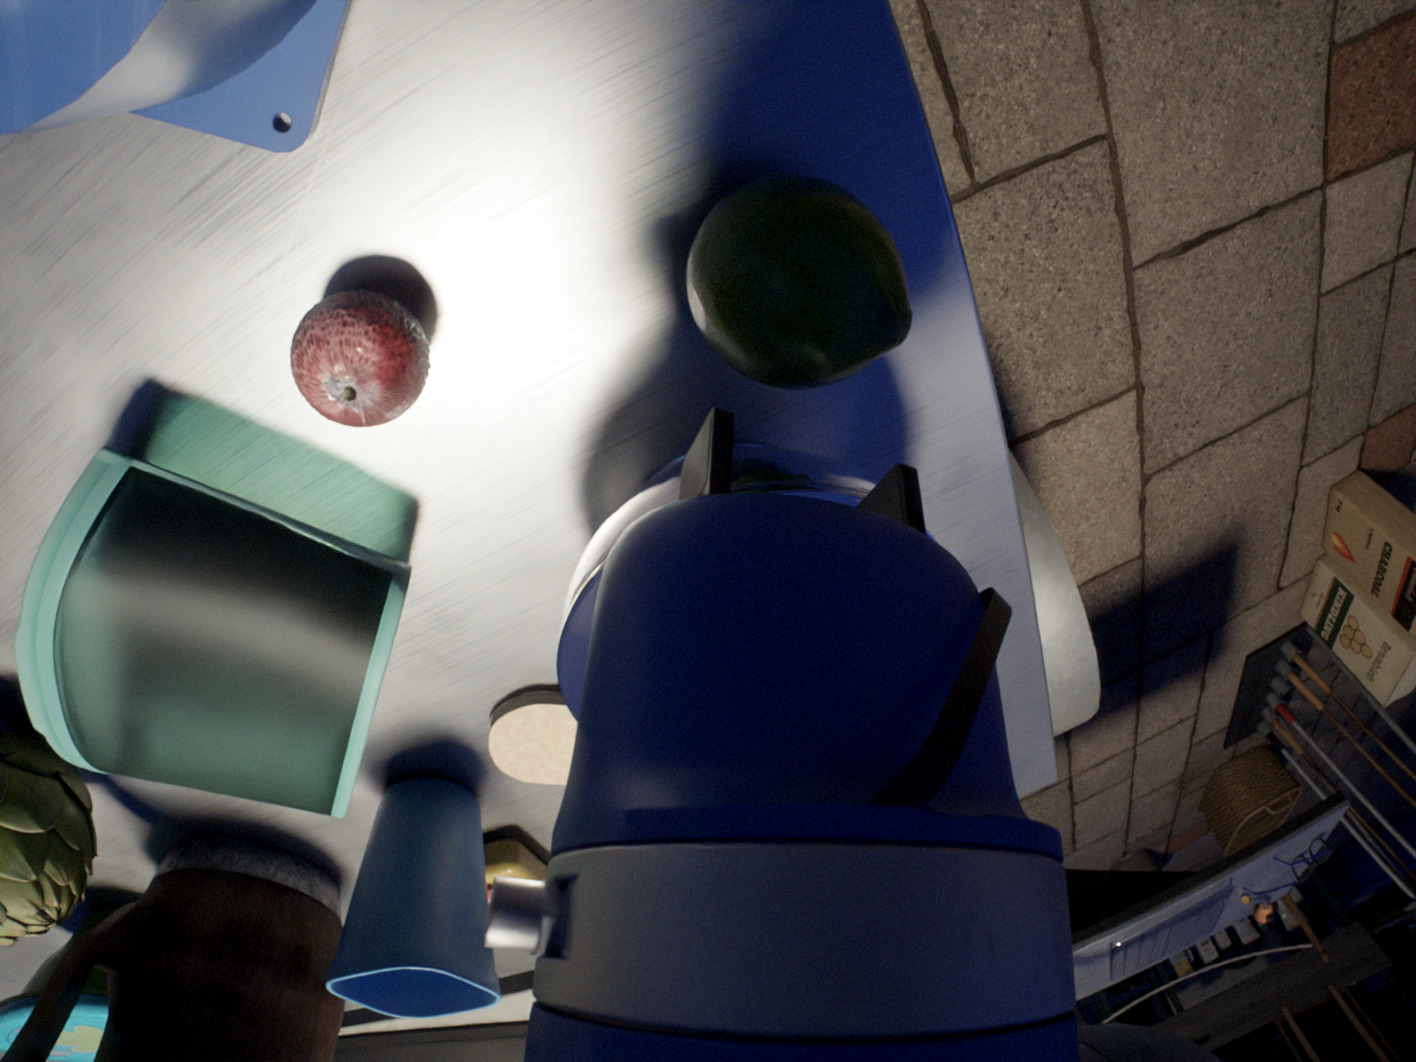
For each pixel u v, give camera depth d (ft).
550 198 0.594
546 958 0.269
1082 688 3.349
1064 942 0.250
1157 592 6.512
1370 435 5.748
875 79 0.570
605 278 0.647
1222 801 9.593
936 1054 0.195
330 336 0.527
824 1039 0.203
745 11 0.521
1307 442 5.626
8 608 0.736
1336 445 5.731
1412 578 5.230
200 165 0.509
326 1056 0.981
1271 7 3.253
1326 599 6.783
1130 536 5.922
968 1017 0.204
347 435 0.696
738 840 0.240
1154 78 3.505
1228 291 4.502
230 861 1.053
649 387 0.724
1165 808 10.268
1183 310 4.553
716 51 0.539
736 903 0.226
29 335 0.552
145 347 0.593
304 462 0.705
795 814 0.239
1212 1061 0.266
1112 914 3.833
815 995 0.204
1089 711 3.550
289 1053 0.899
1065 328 4.517
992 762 0.325
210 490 0.596
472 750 1.038
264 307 0.599
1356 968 11.453
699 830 0.244
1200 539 6.146
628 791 0.276
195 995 0.858
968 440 0.832
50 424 0.612
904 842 0.236
